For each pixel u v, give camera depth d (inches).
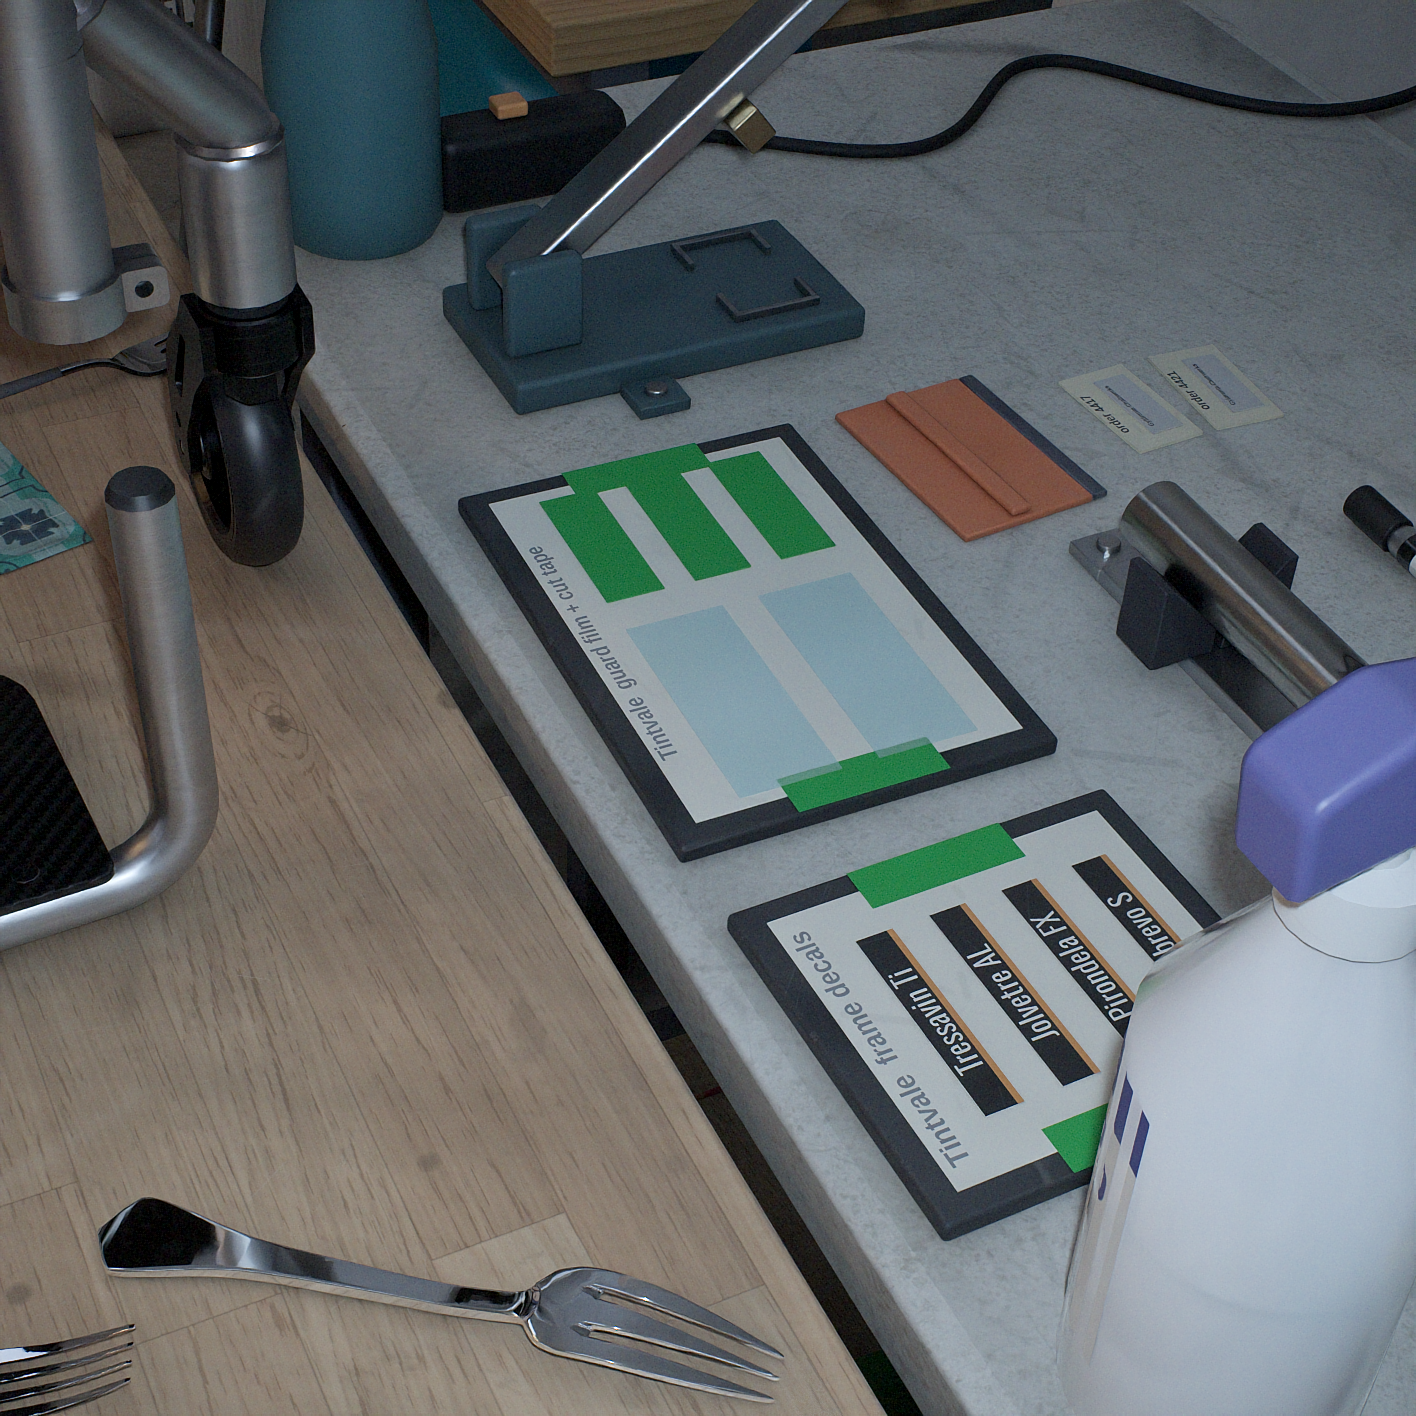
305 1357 25.31
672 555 35.97
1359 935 20.01
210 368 31.79
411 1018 29.05
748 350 40.56
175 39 27.68
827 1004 29.06
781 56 38.67
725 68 38.59
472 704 87.76
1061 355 41.44
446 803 32.03
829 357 41.08
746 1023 29.21
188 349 32.35
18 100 25.91
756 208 45.04
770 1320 25.91
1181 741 33.63
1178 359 41.38
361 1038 28.77
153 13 27.17
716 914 30.63
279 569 35.85
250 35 120.25
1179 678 34.71
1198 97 49.19
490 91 102.34
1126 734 33.70
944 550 36.90
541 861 31.25
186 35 27.97
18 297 27.58
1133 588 34.16
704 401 39.86
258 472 33.34
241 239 30.52
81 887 29.24
